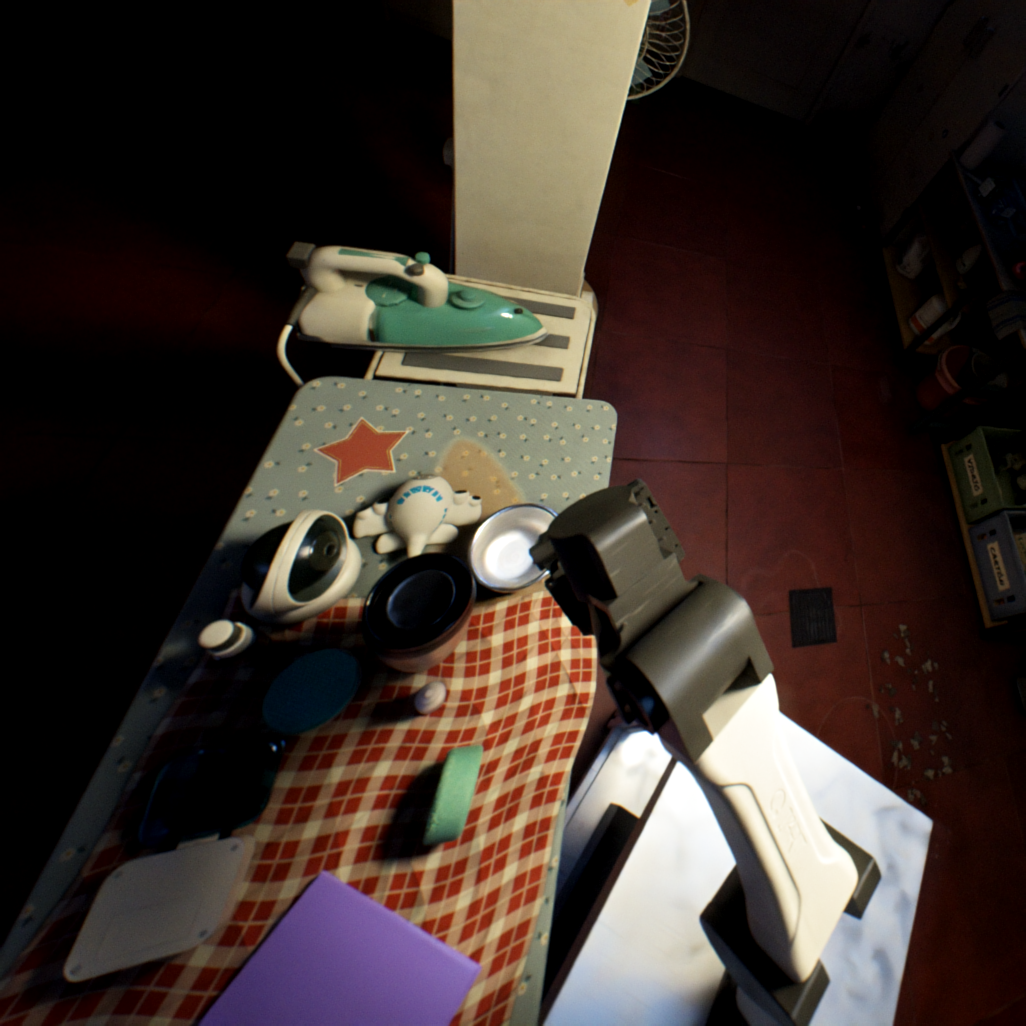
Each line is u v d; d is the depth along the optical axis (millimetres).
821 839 365
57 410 1127
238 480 1199
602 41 673
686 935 605
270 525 590
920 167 2663
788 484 1853
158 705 489
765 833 336
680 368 1906
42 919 410
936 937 1341
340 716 537
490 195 833
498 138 758
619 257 2052
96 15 1621
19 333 1164
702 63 2888
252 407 1282
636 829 660
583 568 352
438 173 1880
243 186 1549
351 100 1877
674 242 2230
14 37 1482
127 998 408
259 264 1457
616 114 755
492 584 609
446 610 477
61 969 402
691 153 2611
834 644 1624
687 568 1545
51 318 1201
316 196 1633
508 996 491
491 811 550
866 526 1908
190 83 1642
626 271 2031
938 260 2343
